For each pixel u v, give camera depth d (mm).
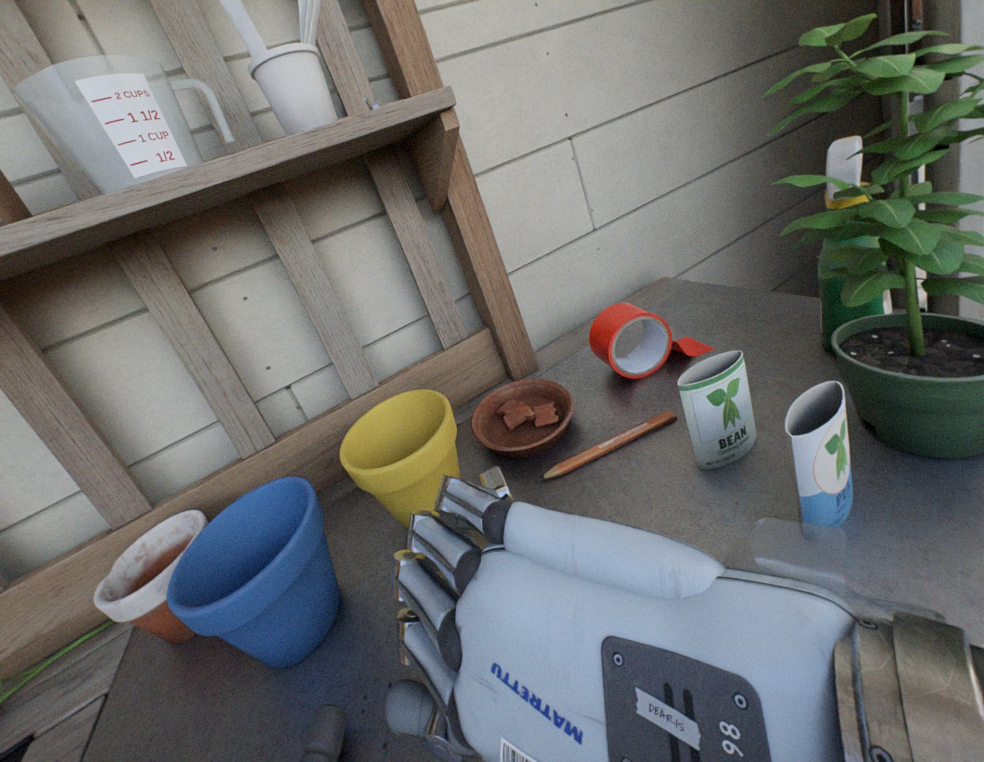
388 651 326
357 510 489
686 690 109
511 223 662
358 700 302
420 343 627
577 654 124
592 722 117
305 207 536
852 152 386
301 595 330
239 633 308
